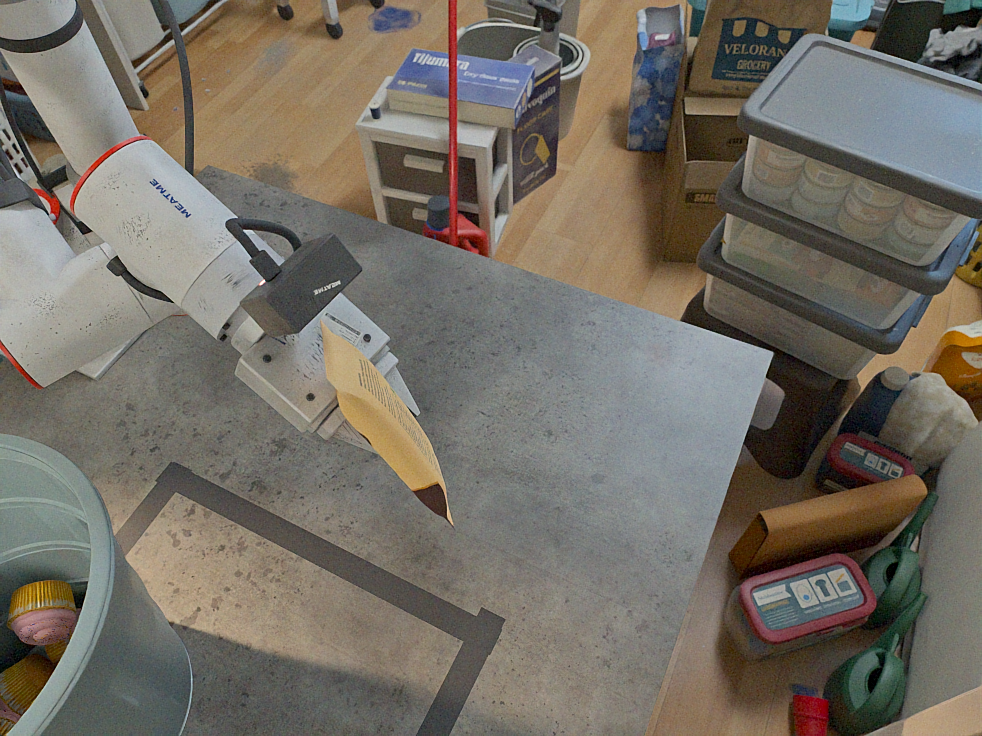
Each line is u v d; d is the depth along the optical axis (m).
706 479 0.922
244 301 0.473
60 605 0.751
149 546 0.901
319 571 0.874
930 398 1.554
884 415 1.599
